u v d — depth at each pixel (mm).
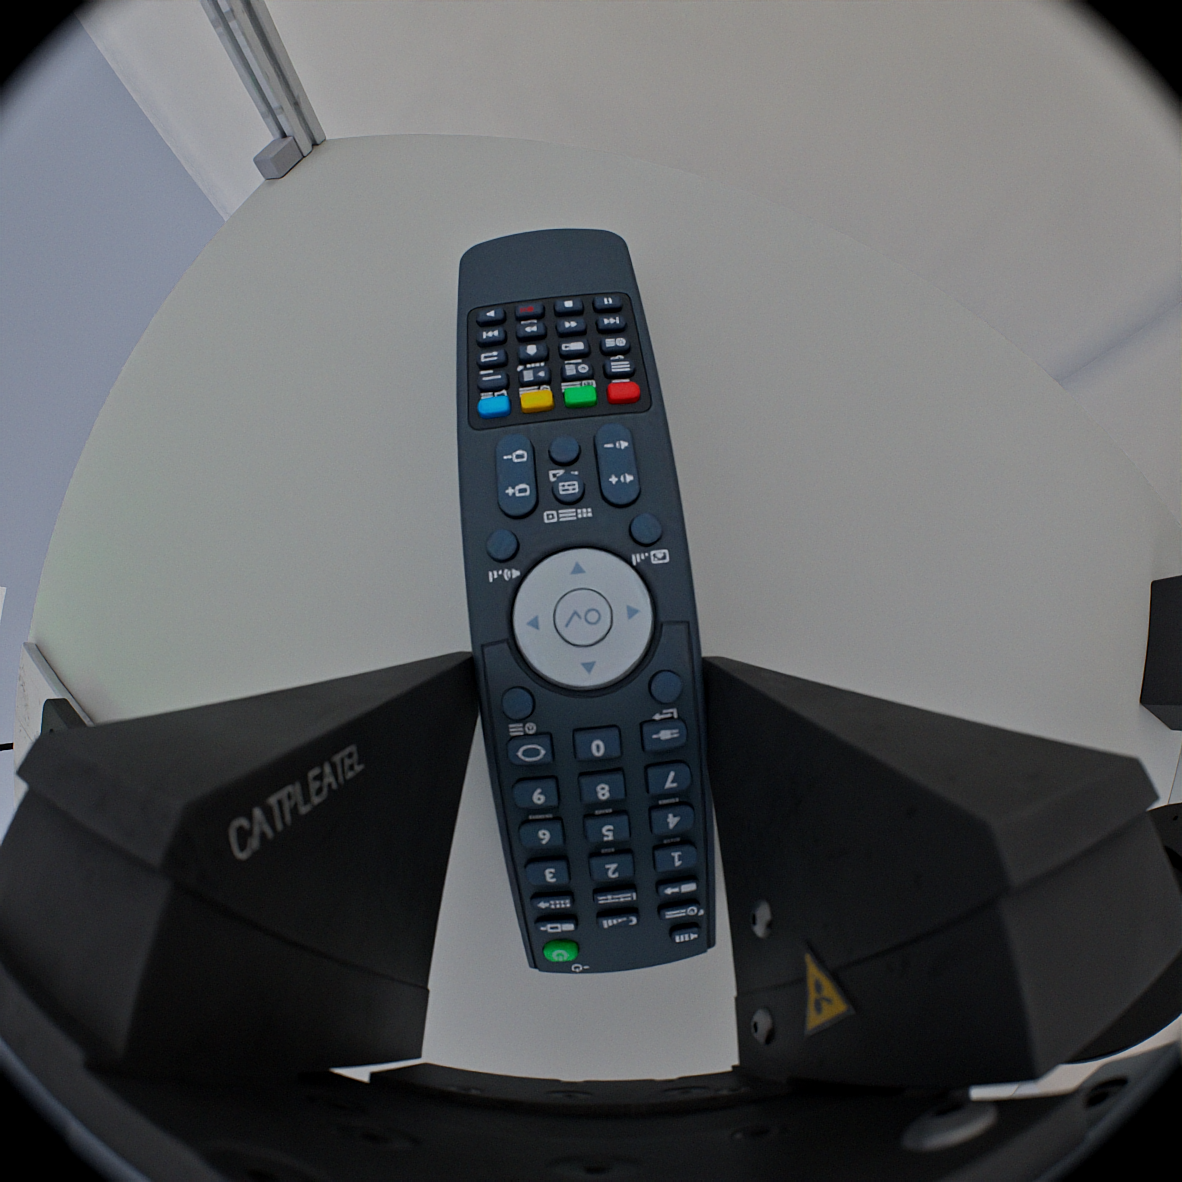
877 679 119
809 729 50
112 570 123
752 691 72
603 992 106
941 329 137
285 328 136
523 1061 101
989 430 131
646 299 135
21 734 103
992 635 120
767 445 128
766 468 127
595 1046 102
